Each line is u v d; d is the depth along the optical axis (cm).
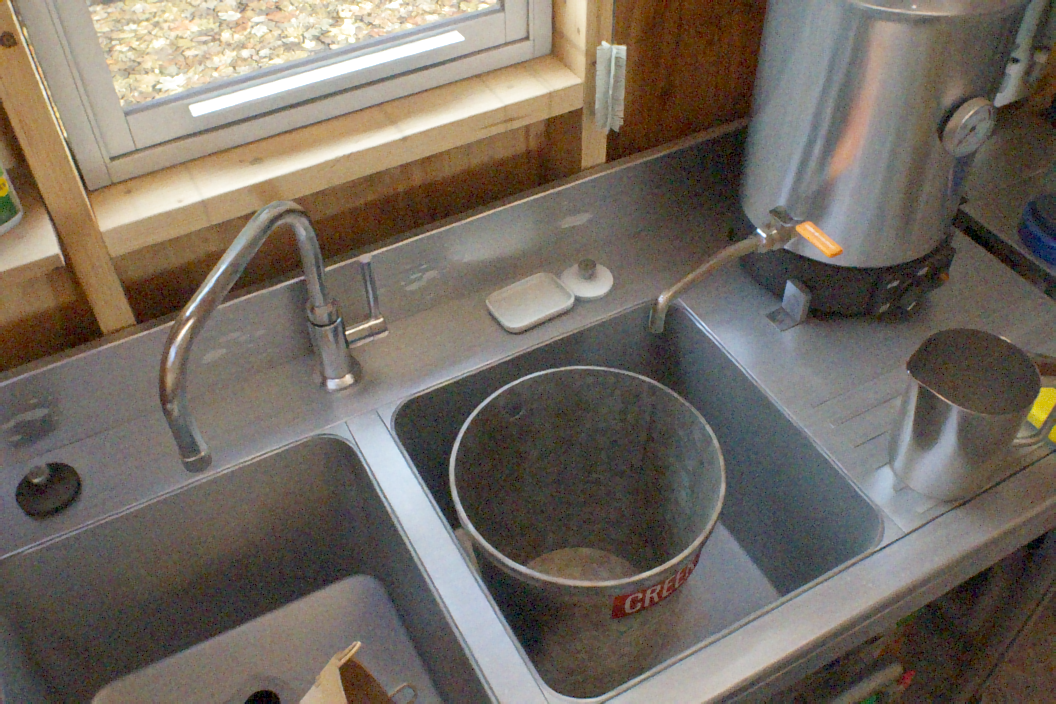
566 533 135.8
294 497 119.5
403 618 128.6
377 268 120.6
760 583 133.6
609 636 108.0
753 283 131.5
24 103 90.1
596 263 133.5
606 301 129.6
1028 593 145.0
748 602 131.6
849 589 98.9
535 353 124.5
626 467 125.6
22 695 98.4
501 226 126.3
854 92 104.1
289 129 113.6
